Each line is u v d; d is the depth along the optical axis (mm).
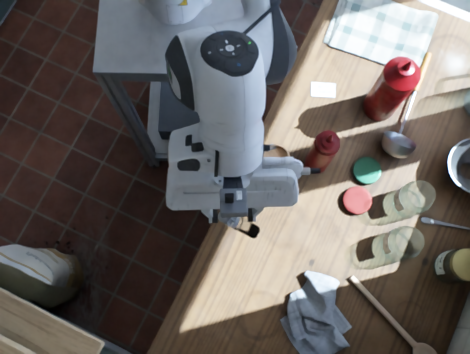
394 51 1291
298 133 1256
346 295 1167
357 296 1167
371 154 1243
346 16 1320
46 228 2112
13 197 2142
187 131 722
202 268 1183
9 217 2123
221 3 1330
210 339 1147
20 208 2131
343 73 1292
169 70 695
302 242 1195
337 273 1179
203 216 2121
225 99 605
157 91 2088
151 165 2134
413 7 1334
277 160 739
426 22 1303
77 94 2247
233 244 1195
